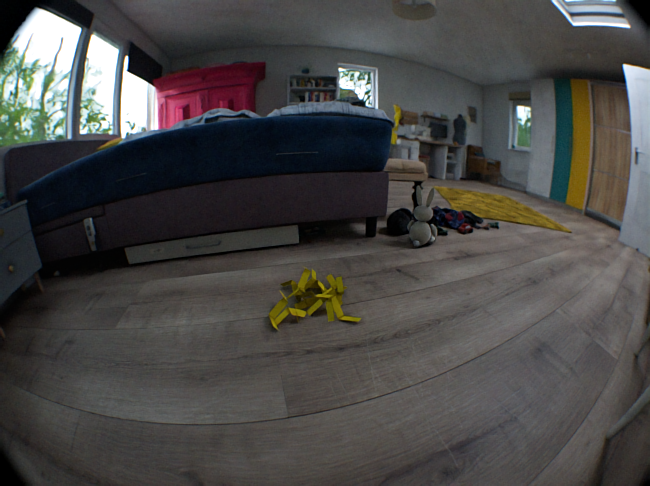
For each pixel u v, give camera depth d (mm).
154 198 815
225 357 494
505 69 2932
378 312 664
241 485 231
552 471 164
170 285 776
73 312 533
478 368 445
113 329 512
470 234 1291
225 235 1005
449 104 4334
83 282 736
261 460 281
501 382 395
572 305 590
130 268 892
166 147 745
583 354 385
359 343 553
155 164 759
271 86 3400
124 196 758
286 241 1099
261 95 3425
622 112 1134
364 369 478
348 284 807
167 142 737
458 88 4206
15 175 387
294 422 358
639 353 266
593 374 313
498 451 253
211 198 897
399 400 399
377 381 446
